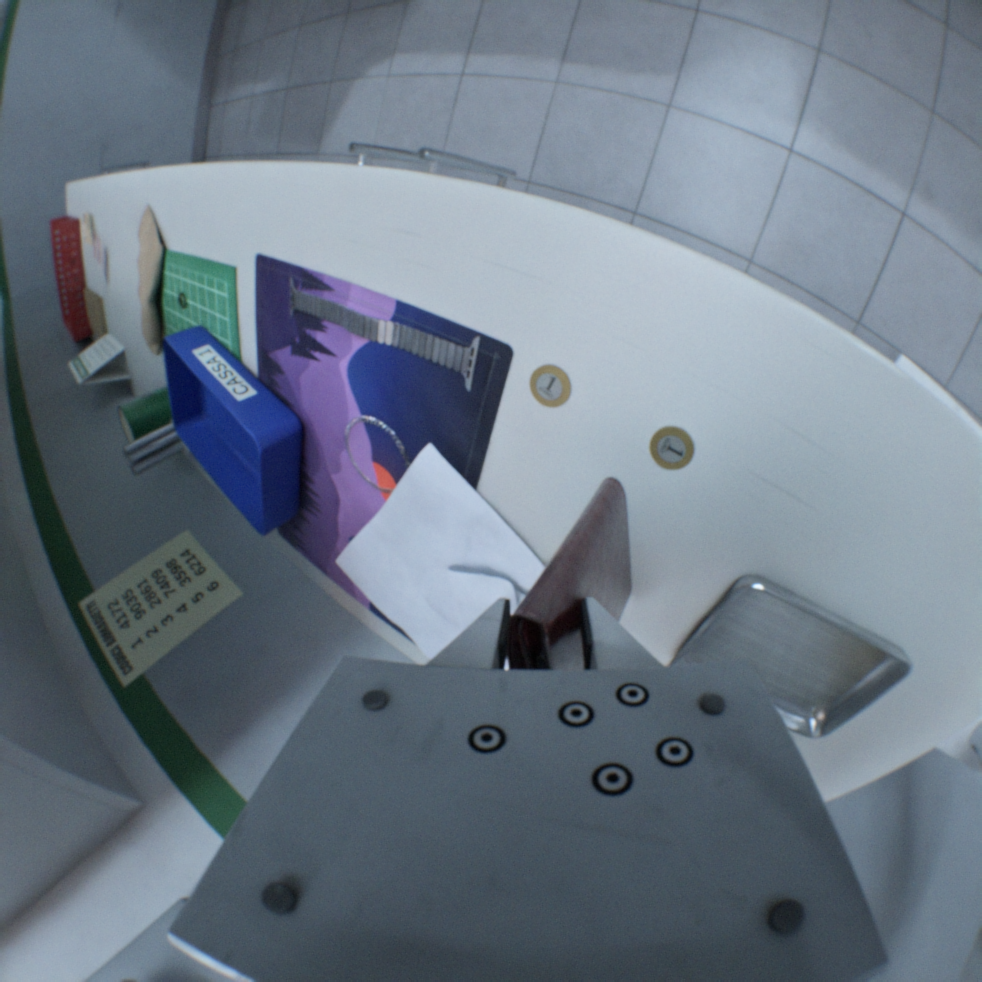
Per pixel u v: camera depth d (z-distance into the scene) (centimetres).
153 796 24.5
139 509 50.2
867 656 17.3
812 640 19.1
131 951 8.5
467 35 77.8
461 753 7.5
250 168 25.1
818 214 64.2
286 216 25.5
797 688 20.9
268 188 25.1
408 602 36.1
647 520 22.3
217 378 33.2
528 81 79.8
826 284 70.6
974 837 21.6
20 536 37.5
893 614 15.9
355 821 5.7
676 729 7.6
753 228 74.2
